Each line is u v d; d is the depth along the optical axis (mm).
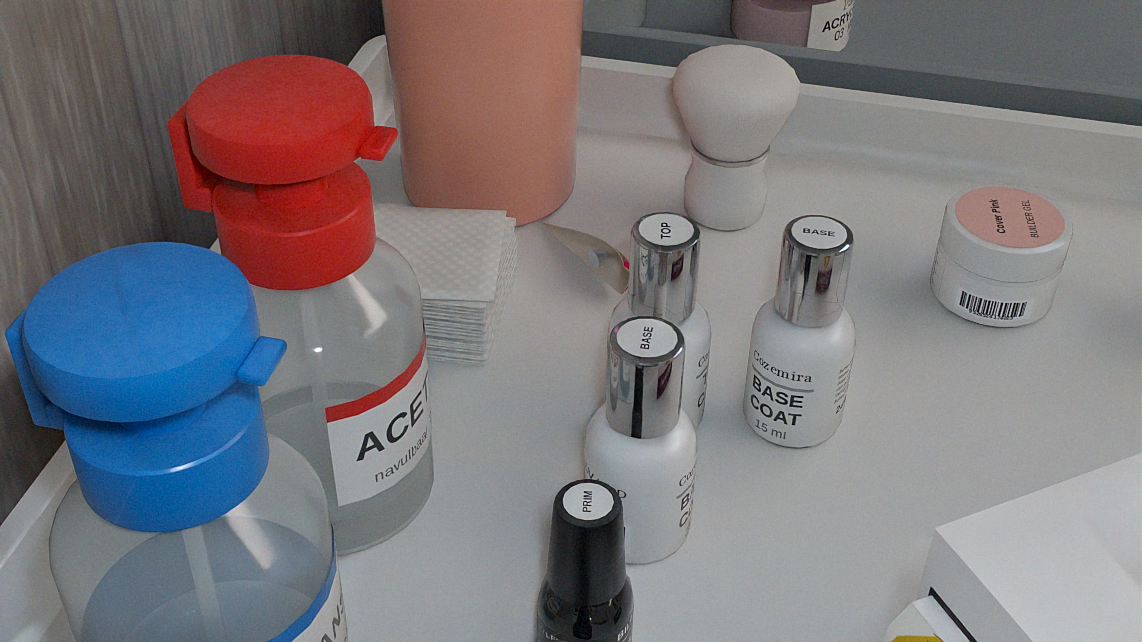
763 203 512
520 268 492
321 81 331
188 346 256
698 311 409
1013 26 640
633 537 379
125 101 544
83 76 511
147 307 263
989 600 260
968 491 410
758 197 506
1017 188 477
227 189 343
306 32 707
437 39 459
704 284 486
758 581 383
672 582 382
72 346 255
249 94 325
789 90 477
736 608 376
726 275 491
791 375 405
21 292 494
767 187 511
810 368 402
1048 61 614
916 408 438
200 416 280
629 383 352
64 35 495
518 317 471
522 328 467
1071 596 258
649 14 645
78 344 255
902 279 490
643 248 386
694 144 498
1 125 467
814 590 381
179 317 262
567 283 486
